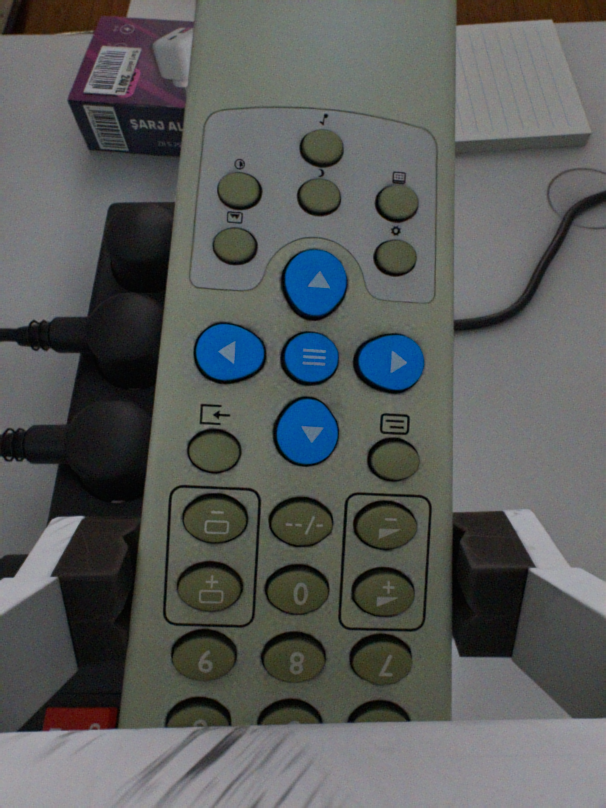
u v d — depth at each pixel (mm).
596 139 353
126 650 90
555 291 307
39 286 317
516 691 229
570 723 54
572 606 79
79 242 329
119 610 87
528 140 345
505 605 88
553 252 312
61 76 389
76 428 210
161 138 344
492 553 88
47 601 82
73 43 403
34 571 84
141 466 211
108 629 88
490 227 327
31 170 354
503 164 346
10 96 382
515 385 285
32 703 84
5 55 400
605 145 351
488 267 315
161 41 348
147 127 338
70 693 194
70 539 92
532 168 344
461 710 226
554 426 275
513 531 93
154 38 349
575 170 343
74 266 322
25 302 313
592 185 338
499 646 92
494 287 309
